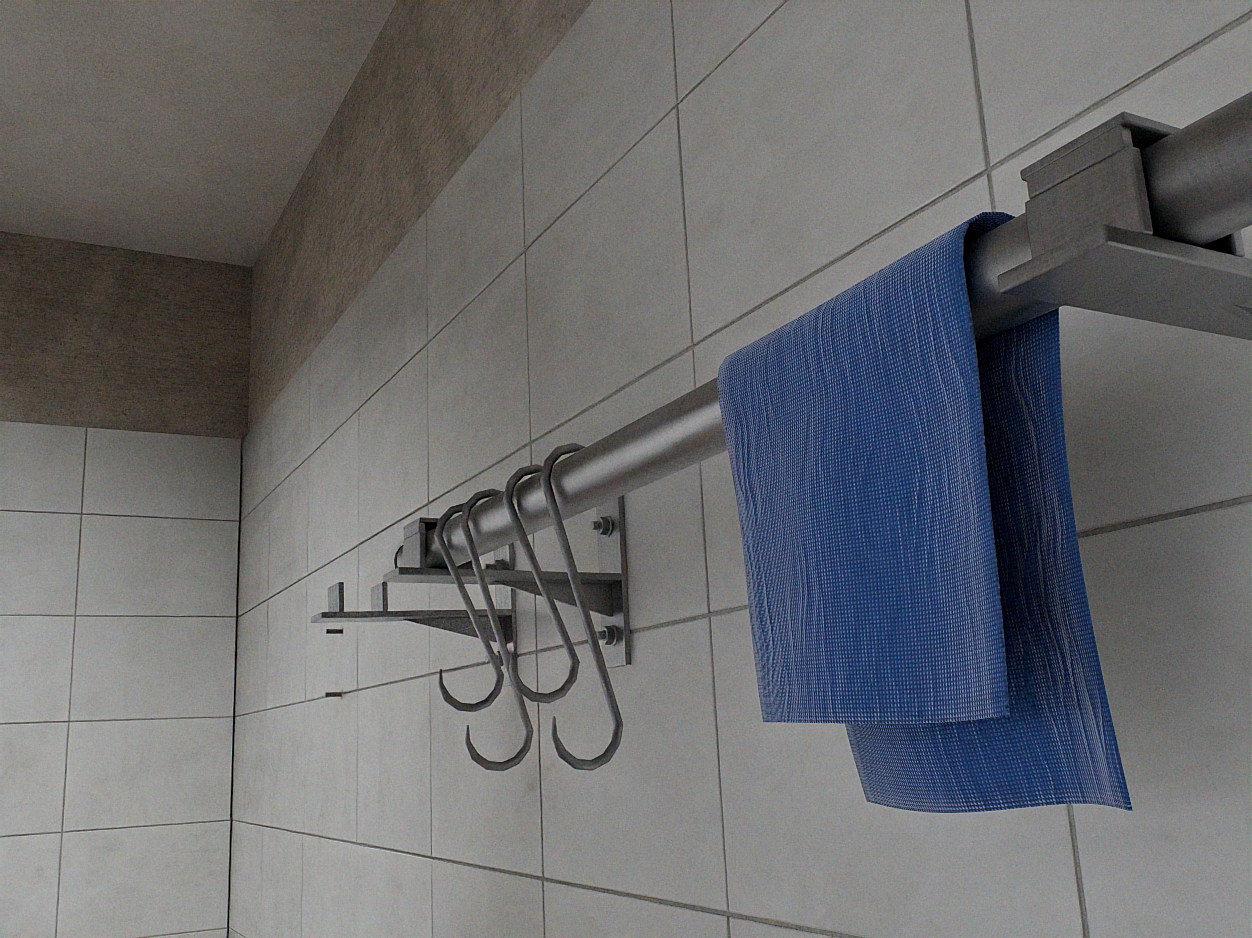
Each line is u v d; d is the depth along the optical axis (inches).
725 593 32.21
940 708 15.35
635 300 38.04
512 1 50.97
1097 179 13.49
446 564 34.08
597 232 40.87
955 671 15.21
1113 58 21.86
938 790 17.24
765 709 19.05
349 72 74.23
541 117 46.06
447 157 57.38
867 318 17.07
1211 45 20.08
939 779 17.18
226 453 97.80
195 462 96.45
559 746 25.39
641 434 23.26
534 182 46.23
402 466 58.96
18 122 78.14
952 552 15.60
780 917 29.05
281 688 79.64
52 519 90.40
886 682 16.13
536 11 48.44
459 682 49.80
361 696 62.59
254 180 87.51
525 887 42.46
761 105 32.27
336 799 65.61
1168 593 20.08
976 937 23.36
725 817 31.48
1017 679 16.40
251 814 85.54
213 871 90.29
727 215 33.44
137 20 68.02
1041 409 16.10
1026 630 16.36
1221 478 19.36
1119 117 13.28
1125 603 20.83
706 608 33.02
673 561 34.81
